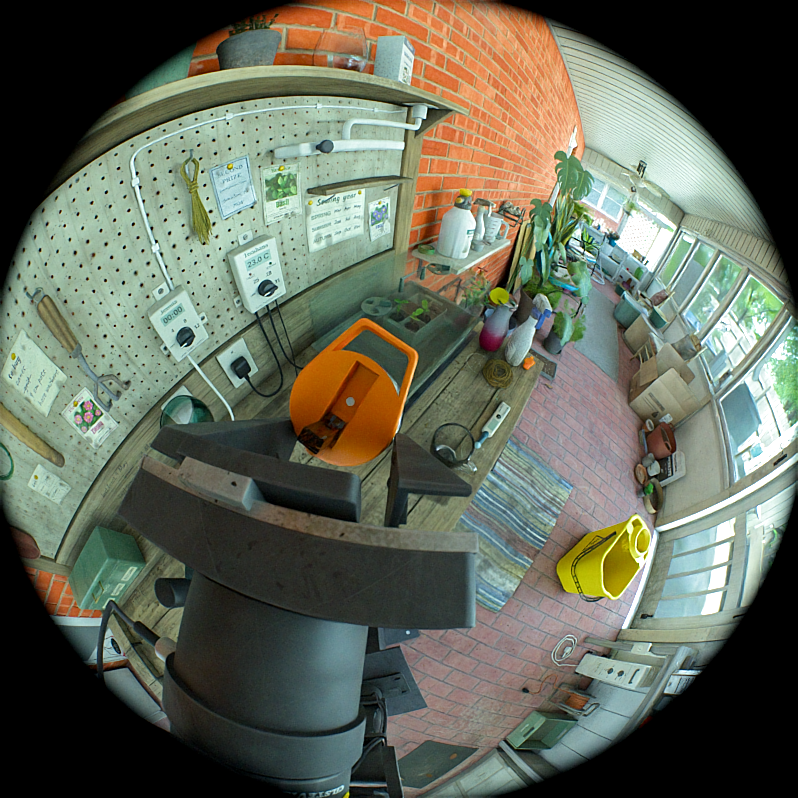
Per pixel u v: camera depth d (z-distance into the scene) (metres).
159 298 0.256
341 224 0.487
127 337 0.233
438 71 0.248
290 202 0.349
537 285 1.923
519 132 0.712
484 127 0.556
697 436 1.105
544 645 0.796
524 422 1.630
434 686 0.692
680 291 1.983
